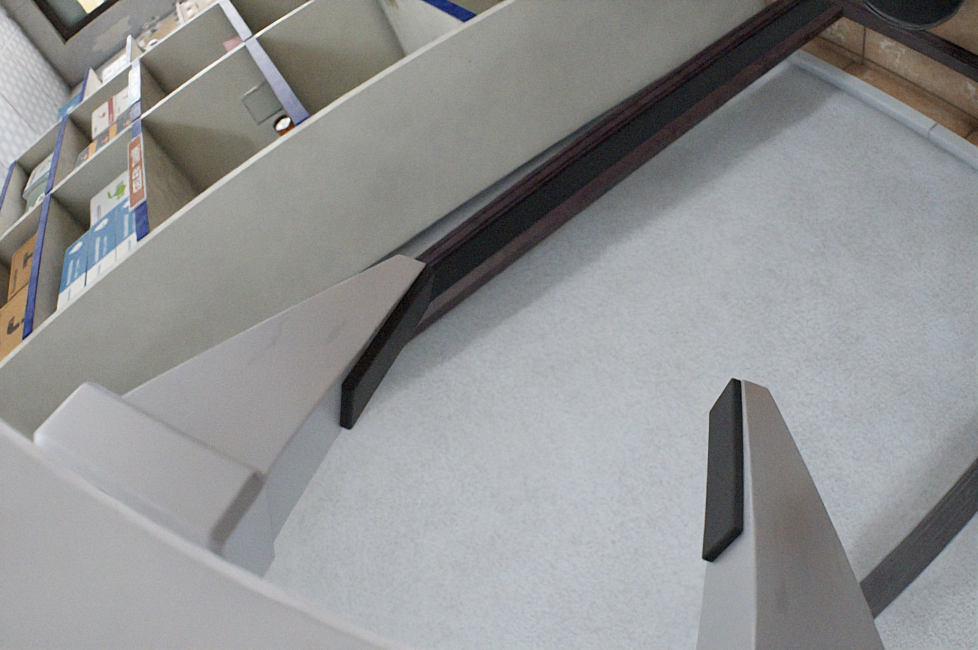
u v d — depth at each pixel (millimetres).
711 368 923
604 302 1062
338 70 1569
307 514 1002
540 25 1106
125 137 1372
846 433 786
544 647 761
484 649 783
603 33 1186
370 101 1041
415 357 1127
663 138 1065
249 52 1413
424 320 1049
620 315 1036
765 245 1017
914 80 1069
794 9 1140
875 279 903
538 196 1113
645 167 1220
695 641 701
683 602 737
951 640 572
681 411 899
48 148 1752
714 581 78
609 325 1031
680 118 1076
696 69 1134
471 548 880
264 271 1150
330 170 1088
